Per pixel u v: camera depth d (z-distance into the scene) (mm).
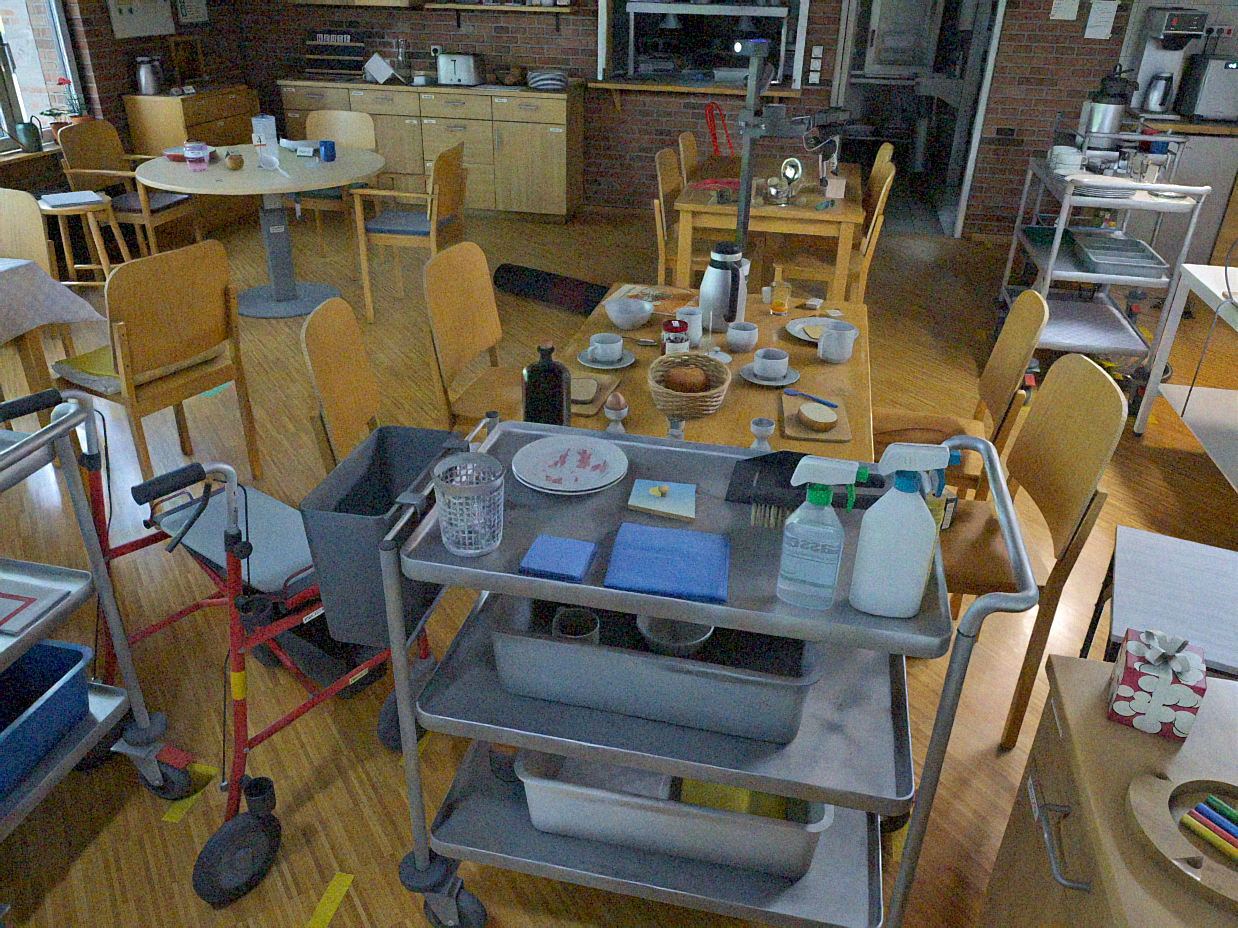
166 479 1503
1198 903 985
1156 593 1790
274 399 3962
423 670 2174
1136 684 1186
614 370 2392
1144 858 1034
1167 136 4450
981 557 2171
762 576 1393
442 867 1715
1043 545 3071
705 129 6553
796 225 4032
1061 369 2208
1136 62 5642
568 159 6431
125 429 3688
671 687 1490
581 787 1610
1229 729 1213
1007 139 6157
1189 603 1764
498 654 1550
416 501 1497
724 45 9089
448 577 1377
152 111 5903
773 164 4885
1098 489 1934
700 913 1859
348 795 2104
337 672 2052
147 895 1871
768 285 5493
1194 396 3602
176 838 1993
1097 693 1269
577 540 1442
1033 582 1226
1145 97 5627
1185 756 1143
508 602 1625
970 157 6279
